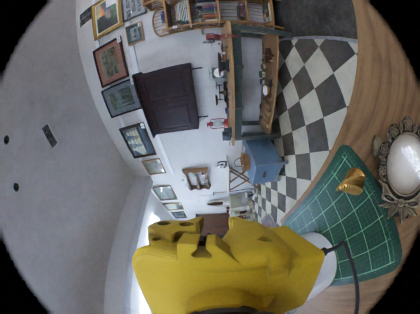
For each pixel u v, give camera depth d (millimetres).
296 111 1267
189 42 1303
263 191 2744
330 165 218
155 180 3248
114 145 2410
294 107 1291
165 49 1342
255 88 1767
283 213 1744
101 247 1441
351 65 340
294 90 1201
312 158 1080
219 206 4063
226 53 1174
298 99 1171
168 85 1518
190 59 1478
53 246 495
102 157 2012
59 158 1002
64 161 1099
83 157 1517
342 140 175
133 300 1282
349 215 139
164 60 1455
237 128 1710
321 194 248
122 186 2564
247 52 1395
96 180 1786
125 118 2031
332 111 704
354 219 122
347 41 253
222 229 4112
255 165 1652
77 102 1288
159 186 3369
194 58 1471
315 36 531
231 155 2698
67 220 944
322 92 764
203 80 1700
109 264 1401
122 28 964
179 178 3185
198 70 1595
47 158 772
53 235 583
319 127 917
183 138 2392
